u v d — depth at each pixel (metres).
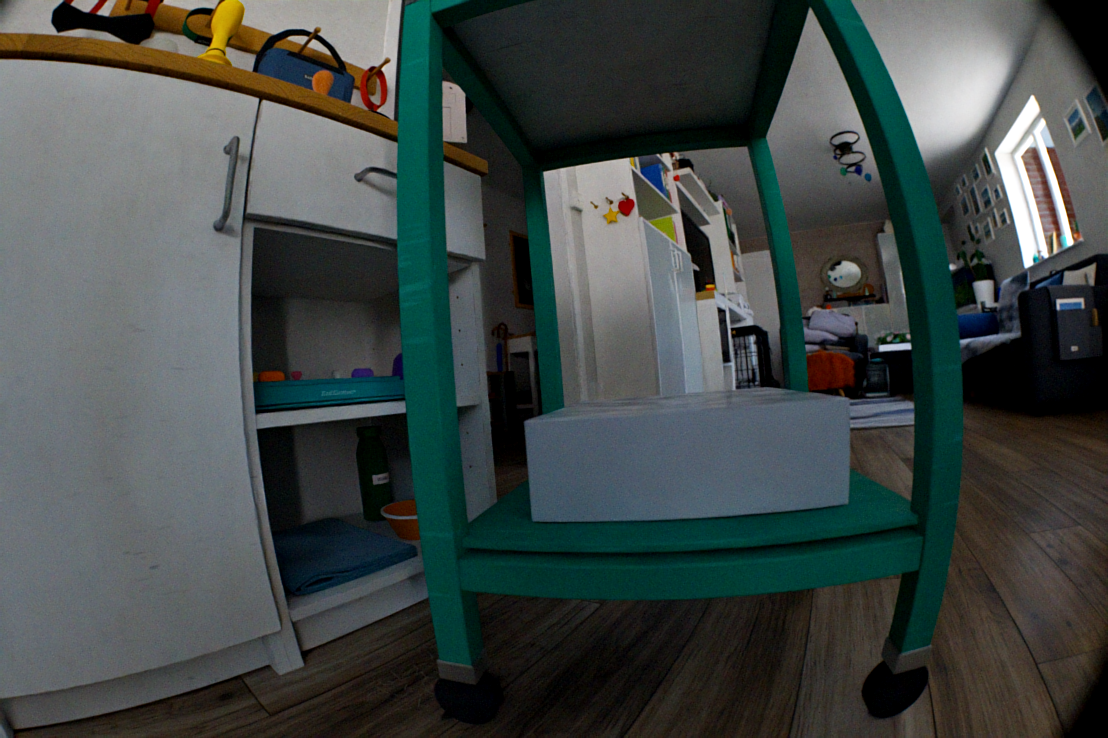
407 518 0.738
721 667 0.424
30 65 0.171
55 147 0.235
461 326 0.820
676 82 0.557
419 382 0.372
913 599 0.245
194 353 0.396
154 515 0.342
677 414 0.377
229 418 0.426
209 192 0.402
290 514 0.828
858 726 0.253
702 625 0.529
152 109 0.325
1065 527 0.350
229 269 0.430
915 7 1.116
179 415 0.378
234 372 0.435
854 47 0.241
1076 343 0.894
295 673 0.450
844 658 0.365
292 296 0.855
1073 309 0.891
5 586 0.182
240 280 0.459
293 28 0.836
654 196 2.212
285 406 0.569
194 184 0.386
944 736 0.180
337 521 0.824
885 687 0.249
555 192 1.882
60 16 0.282
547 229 0.803
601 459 0.399
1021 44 0.842
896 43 1.475
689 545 0.323
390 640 0.557
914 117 2.174
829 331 3.850
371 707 0.399
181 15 0.565
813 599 0.519
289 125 0.482
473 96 0.546
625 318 1.907
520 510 0.468
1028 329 1.142
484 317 3.843
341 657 0.502
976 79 1.416
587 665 0.478
